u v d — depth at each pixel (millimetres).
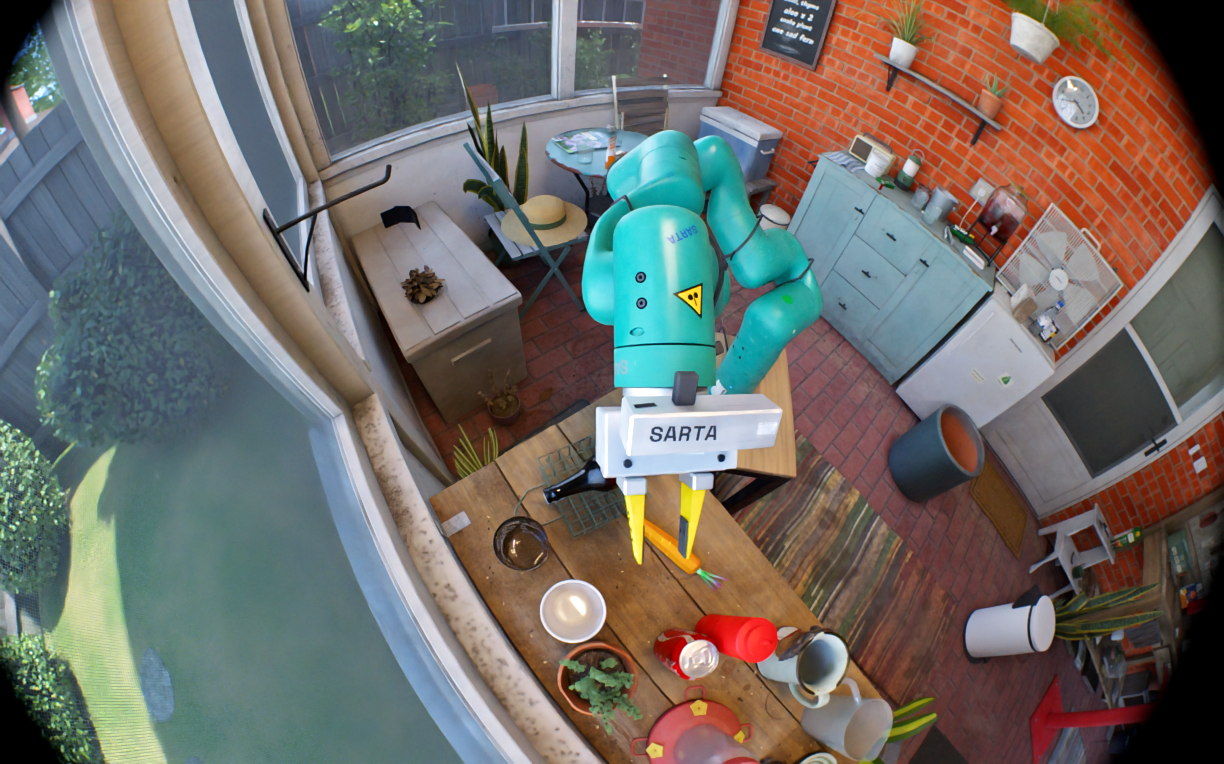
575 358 1712
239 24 491
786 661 367
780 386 857
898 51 957
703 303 242
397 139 1298
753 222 563
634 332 247
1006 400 1073
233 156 248
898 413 1642
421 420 1415
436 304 1163
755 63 1742
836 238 1649
